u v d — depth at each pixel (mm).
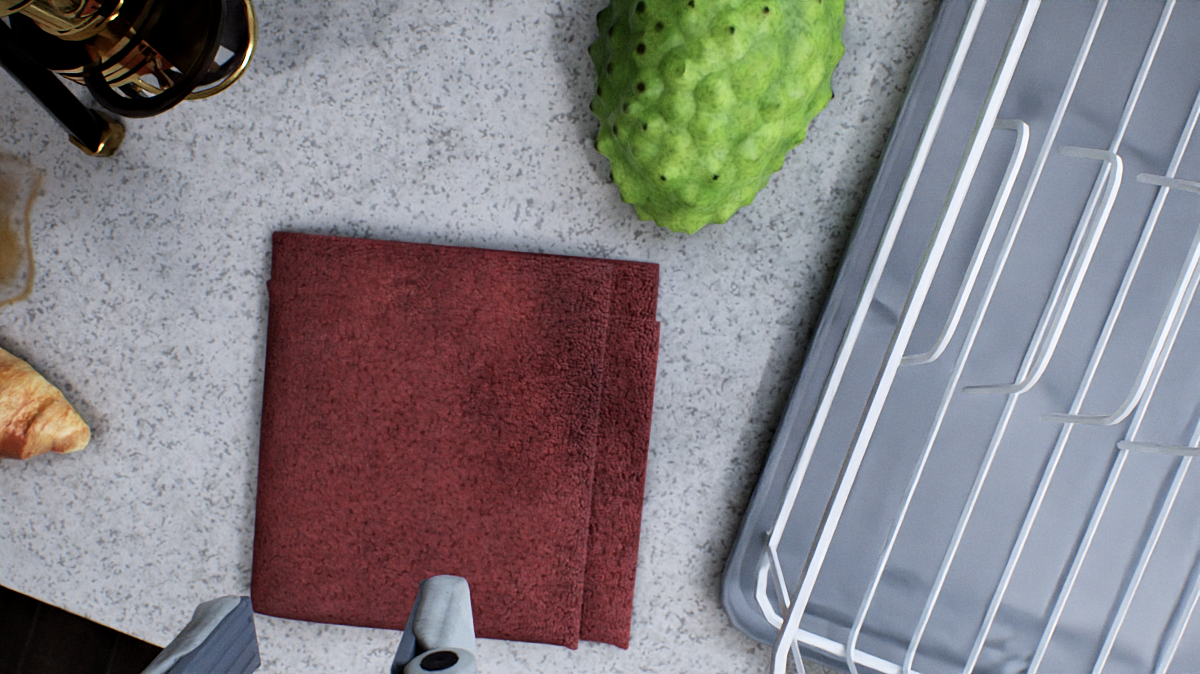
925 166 410
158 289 438
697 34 364
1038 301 412
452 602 251
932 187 411
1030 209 409
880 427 420
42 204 439
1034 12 300
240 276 435
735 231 419
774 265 419
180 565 449
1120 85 402
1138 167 404
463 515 418
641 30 375
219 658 245
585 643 439
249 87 428
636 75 377
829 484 424
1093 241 323
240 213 433
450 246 426
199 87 369
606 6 415
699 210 396
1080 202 407
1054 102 404
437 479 418
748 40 362
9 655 1442
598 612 429
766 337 422
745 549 429
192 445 443
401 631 444
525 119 421
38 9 302
